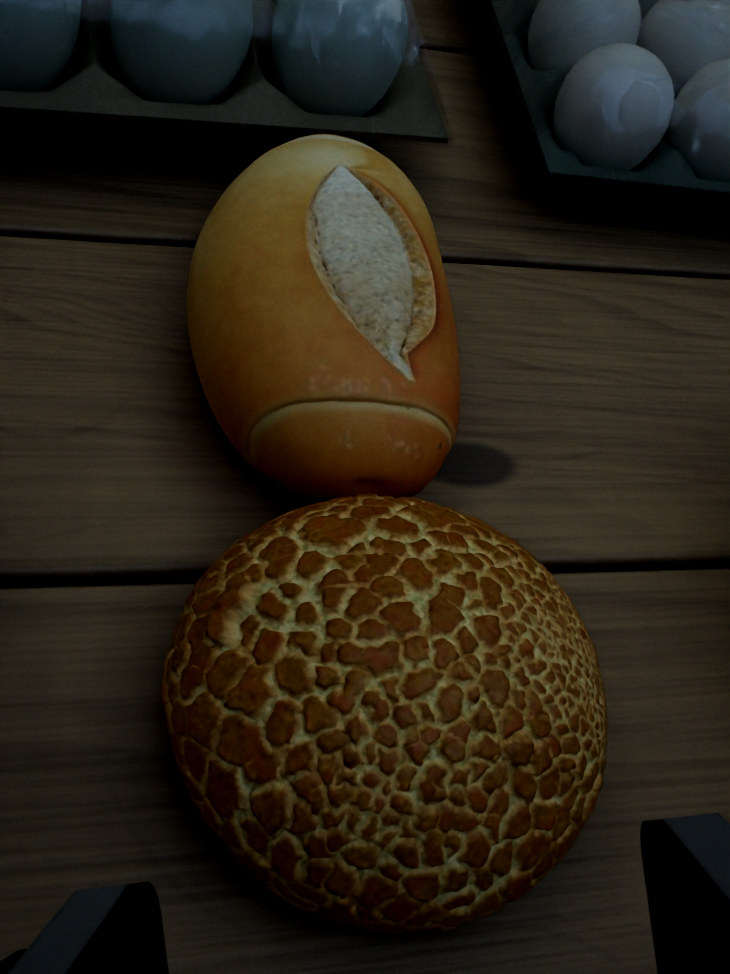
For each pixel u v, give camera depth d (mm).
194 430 332
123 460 320
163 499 315
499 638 250
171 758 273
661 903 100
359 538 265
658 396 389
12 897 247
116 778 267
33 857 253
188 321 329
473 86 471
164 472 321
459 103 462
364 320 298
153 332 350
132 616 293
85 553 300
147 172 392
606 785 298
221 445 331
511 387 374
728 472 375
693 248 443
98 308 350
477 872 241
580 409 376
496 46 493
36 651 281
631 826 293
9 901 246
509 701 246
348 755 234
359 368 292
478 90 470
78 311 348
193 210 387
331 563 258
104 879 254
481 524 286
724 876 87
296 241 305
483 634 249
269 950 253
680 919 93
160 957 106
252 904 258
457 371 316
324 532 266
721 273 441
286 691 242
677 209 456
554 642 260
